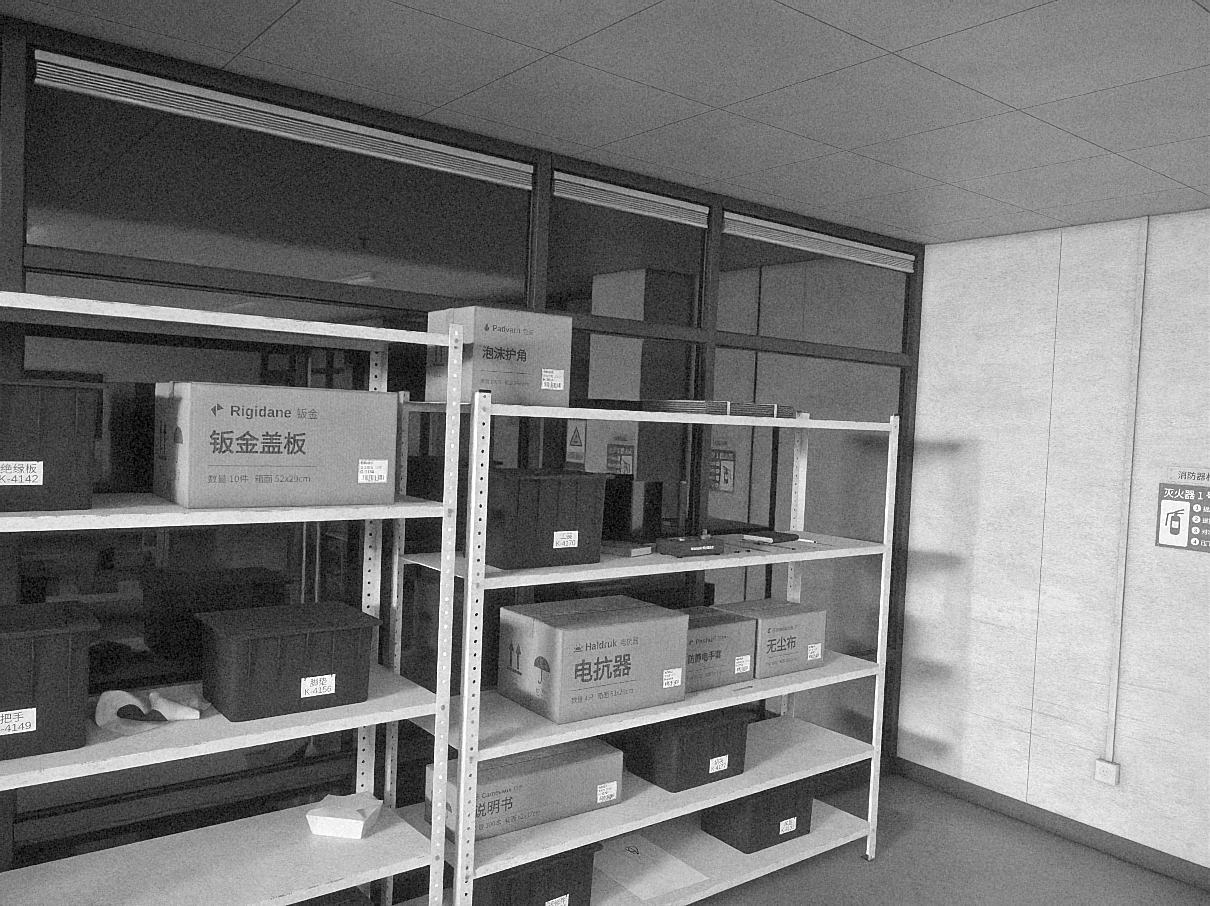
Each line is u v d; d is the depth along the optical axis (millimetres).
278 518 2299
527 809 2977
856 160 3292
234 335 2675
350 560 5149
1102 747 4059
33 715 2082
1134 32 2159
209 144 3443
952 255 4634
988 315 4484
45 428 2065
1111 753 4015
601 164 3487
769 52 2366
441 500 5421
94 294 3922
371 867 2521
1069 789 4168
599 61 2475
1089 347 4115
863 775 4703
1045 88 2531
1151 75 2409
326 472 2423
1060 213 3947
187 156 3627
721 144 3170
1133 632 3965
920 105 2706
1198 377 3780
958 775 4587
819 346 4305
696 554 3264
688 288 6112
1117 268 4026
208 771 4174
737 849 3603
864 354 4510
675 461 6196
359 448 2472
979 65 2392
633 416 2967
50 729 2105
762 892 3573
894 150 3154
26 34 2369
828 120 2874
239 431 2288
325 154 3513
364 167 3679
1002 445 4424
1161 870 3865
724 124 2956
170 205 4489
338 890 2452
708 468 3916
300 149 3458
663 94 2706
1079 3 2026
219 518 2213
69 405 2091
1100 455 4075
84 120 3209
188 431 2228
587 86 2667
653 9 2146
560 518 2930
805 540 3833
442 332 2869
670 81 2599
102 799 2602
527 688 3084
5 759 2059
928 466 4729
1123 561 3983
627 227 4624
